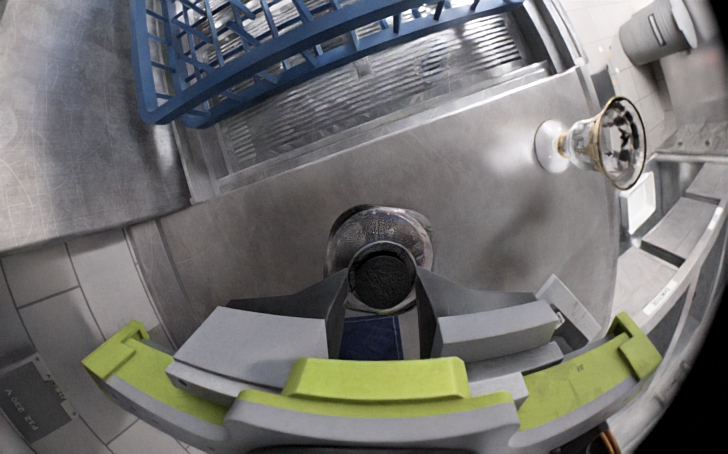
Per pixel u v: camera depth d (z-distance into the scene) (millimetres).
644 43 462
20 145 163
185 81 362
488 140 262
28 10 166
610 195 200
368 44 274
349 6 204
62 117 221
